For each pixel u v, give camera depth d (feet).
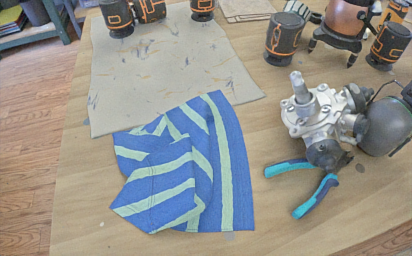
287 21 1.631
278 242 1.077
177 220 1.075
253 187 1.250
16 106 5.543
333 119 1.166
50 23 6.849
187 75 1.814
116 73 1.843
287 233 1.101
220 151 1.382
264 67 1.868
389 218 1.117
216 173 1.294
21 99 5.695
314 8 2.530
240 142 1.423
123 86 1.747
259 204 1.192
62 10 7.396
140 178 1.246
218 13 2.432
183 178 1.218
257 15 2.363
